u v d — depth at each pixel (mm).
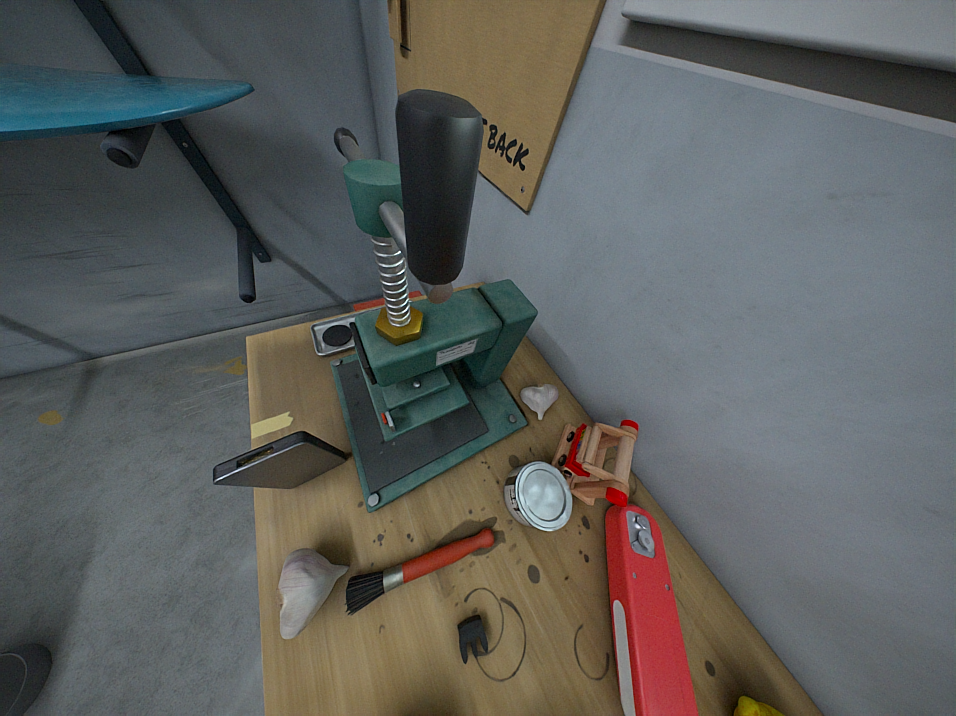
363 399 365
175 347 1290
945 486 163
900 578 192
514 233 463
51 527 846
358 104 927
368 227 126
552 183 354
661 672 232
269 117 849
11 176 708
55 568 795
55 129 443
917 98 134
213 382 1216
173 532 886
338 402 384
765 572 275
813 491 220
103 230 876
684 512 339
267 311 1433
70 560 810
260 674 739
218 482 197
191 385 1191
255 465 207
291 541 282
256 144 885
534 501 296
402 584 265
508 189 423
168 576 823
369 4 689
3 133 416
